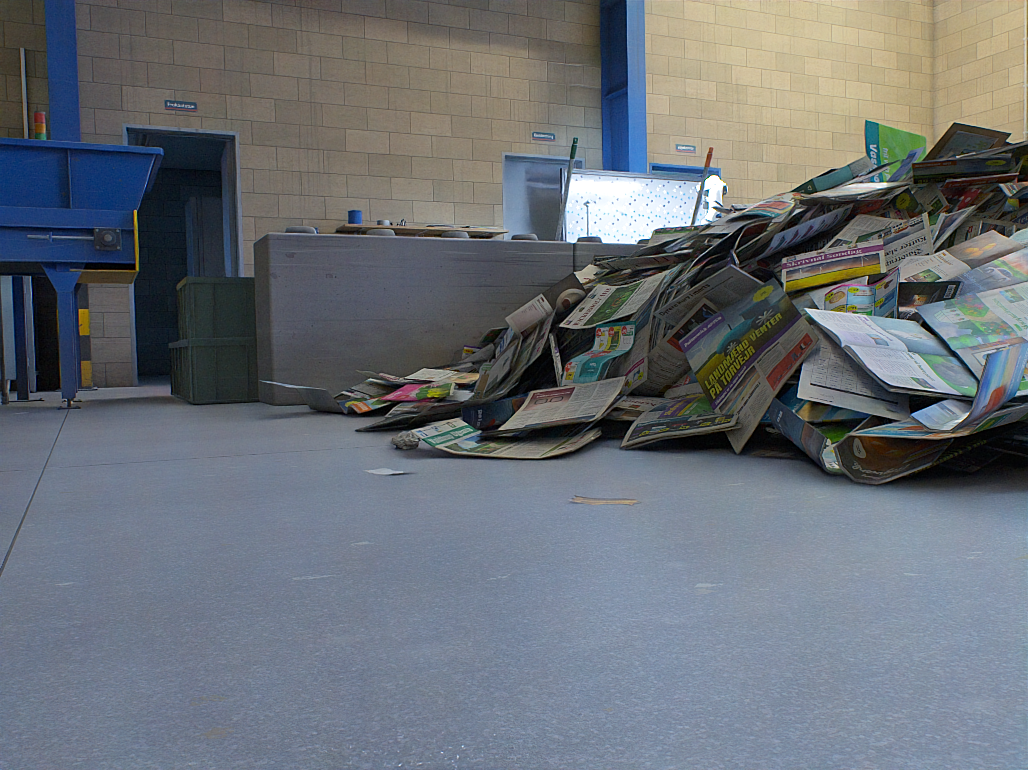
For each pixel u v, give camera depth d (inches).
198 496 62.99
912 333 78.01
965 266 89.43
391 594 36.59
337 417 135.35
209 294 177.77
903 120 426.45
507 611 33.86
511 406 107.99
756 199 392.12
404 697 25.71
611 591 36.29
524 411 96.87
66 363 173.61
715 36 380.66
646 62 367.03
